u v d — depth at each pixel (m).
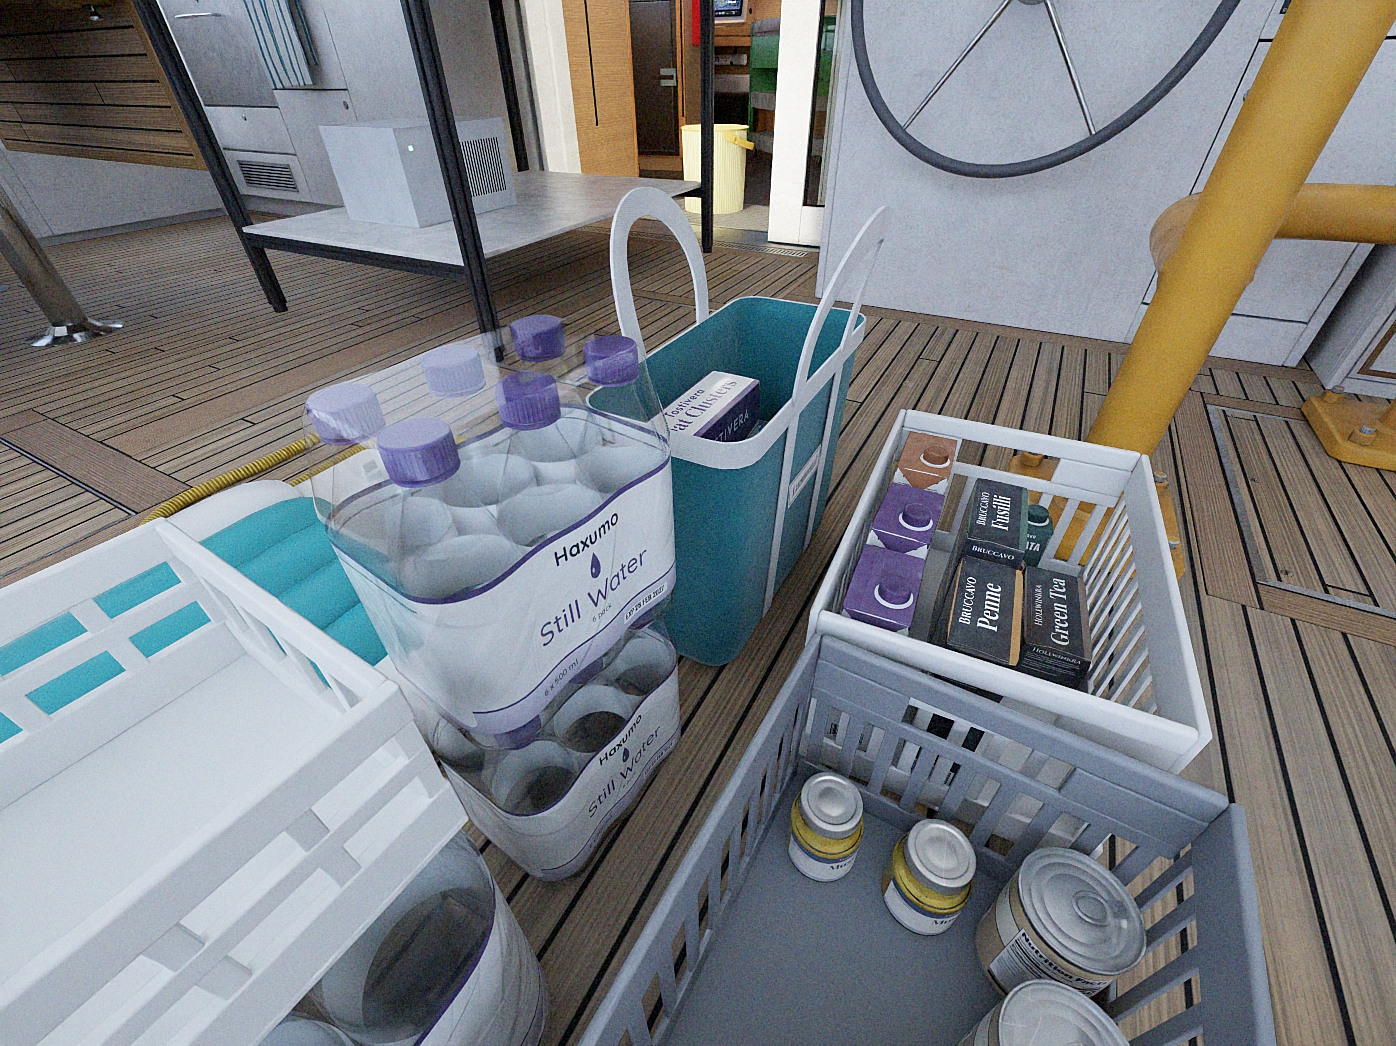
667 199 0.610
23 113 1.856
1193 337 0.683
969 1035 0.394
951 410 1.194
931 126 1.415
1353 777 0.578
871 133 1.480
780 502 0.607
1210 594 0.777
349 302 1.790
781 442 0.553
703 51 1.845
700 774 0.588
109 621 0.253
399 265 1.380
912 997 0.440
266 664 0.288
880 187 1.536
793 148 2.087
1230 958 0.303
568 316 1.668
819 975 0.451
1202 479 0.989
